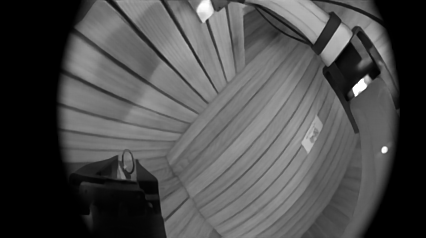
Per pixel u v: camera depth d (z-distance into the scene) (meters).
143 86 0.256
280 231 0.446
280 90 0.681
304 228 0.396
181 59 0.324
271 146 0.620
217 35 0.365
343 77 0.075
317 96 0.615
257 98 0.698
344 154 0.449
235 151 0.653
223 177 0.629
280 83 0.691
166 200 0.418
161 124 0.459
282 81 0.691
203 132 0.712
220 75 0.598
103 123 0.158
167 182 0.532
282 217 0.480
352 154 0.414
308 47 0.708
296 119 0.621
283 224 0.460
